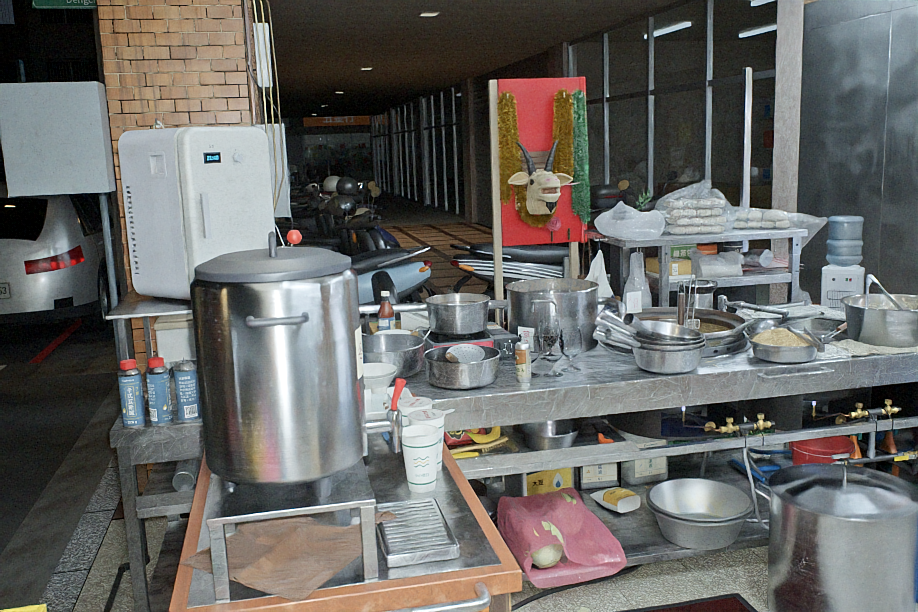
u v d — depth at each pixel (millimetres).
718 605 3005
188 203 2666
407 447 1902
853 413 3178
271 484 1486
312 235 8614
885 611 2689
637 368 3049
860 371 3083
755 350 3108
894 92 5757
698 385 2952
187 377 2595
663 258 3844
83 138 3477
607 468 3642
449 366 2829
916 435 3362
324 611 1493
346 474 1643
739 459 3935
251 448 1471
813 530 2708
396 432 1650
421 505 1793
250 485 1498
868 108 6018
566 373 3018
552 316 3252
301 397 1465
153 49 3624
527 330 3296
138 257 2842
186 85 3677
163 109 3672
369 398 2643
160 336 3293
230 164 2780
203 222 2698
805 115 6728
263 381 1447
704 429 3290
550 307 3247
